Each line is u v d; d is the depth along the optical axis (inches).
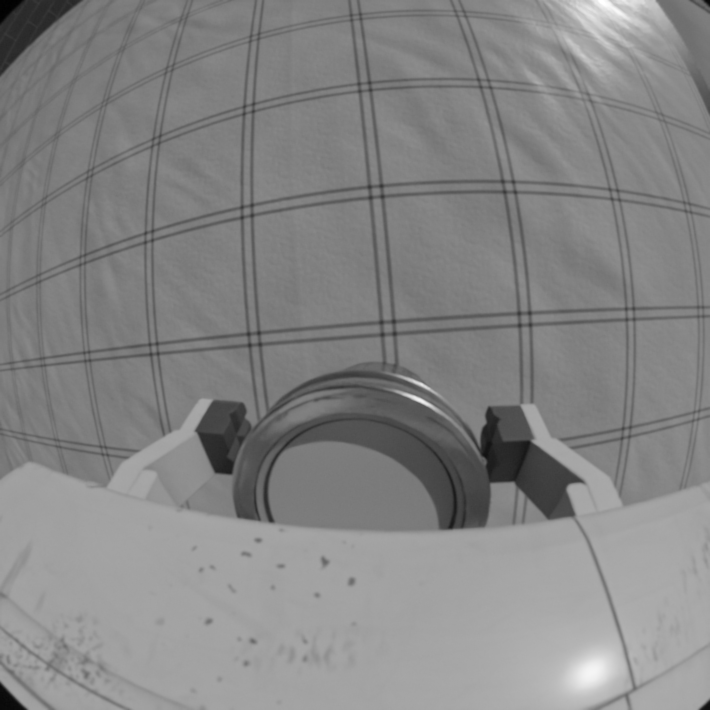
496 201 6.19
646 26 4.67
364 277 6.61
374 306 6.65
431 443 3.35
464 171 6.19
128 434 7.61
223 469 3.82
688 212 5.55
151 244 7.01
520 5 5.34
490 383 6.57
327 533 2.19
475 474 3.26
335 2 5.88
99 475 7.94
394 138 6.25
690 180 5.41
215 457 3.71
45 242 7.43
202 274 6.94
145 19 6.33
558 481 2.98
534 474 3.30
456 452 3.25
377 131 6.27
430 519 3.53
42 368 7.86
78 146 7.01
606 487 2.55
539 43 5.50
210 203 6.77
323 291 6.72
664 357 6.06
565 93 5.65
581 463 2.87
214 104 6.51
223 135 6.58
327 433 3.54
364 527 3.62
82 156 7.02
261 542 2.07
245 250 6.79
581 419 6.44
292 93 6.32
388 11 5.81
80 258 7.30
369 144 6.32
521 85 5.77
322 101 6.29
